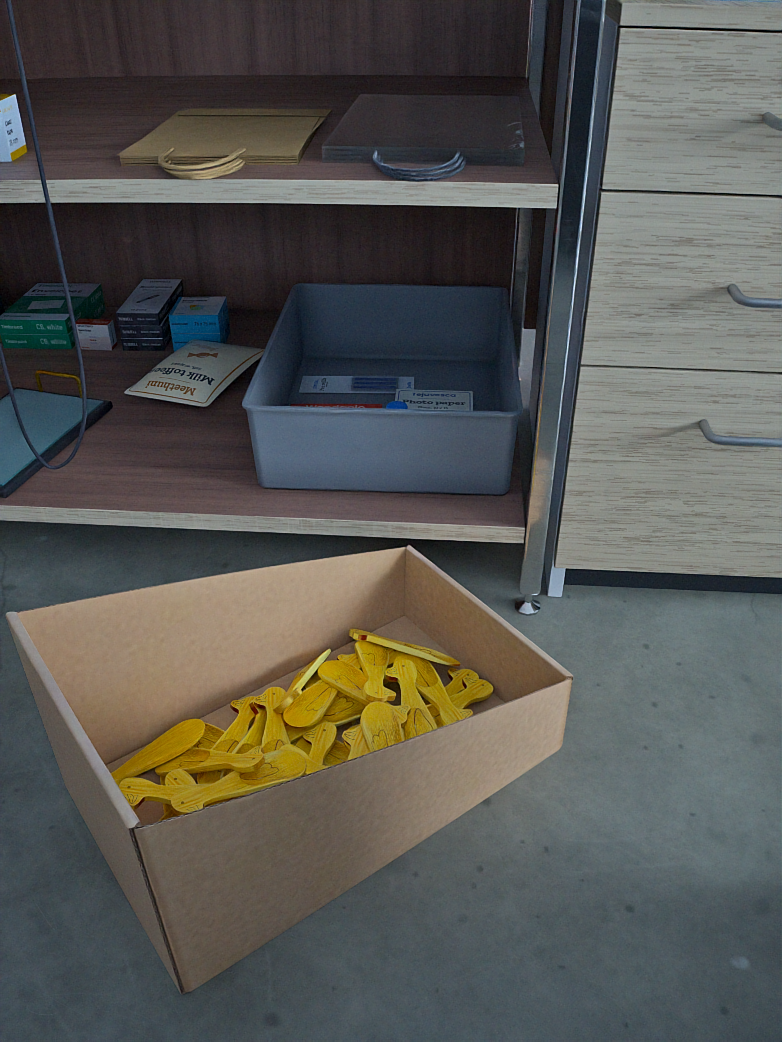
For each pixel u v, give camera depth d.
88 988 0.716
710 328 0.881
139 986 0.718
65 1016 0.696
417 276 1.521
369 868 0.794
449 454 1.045
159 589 0.845
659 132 0.778
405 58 1.321
